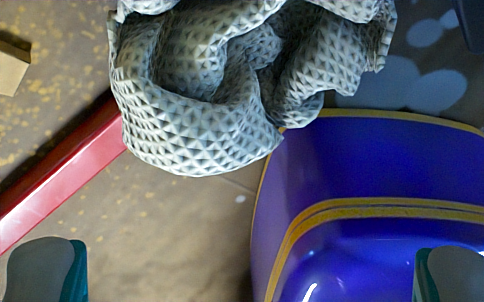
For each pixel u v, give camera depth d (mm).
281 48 381
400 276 403
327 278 398
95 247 457
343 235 396
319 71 378
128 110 365
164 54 364
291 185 413
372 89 429
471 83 436
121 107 368
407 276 404
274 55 380
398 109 438
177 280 479
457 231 409
